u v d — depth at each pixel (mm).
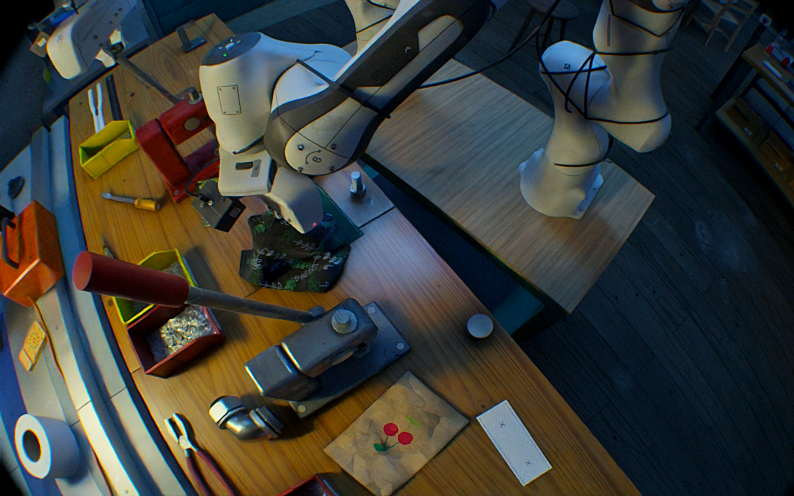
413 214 1529
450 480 602
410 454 618
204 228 776
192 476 580
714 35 2895
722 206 1914
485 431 634
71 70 307
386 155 915
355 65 310
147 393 636
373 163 936
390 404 643
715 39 2851
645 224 1835
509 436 630
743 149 2141
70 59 292
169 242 762
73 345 660
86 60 317
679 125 2160
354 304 515
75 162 859
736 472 1302
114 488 577
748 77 2614
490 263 1457
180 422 607
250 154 450
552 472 604
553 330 1619
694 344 1587
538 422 642
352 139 363
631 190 900
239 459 602
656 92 483
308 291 728
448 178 893
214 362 670
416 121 959
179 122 655
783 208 1955
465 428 638
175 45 1057
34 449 521
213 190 496
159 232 771
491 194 879
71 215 834
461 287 737
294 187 505
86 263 194
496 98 1003
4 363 651
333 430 632
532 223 853
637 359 1563
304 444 620
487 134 949
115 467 558
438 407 641
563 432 633
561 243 836
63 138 956
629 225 860
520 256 822
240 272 738
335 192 811
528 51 2346
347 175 828
